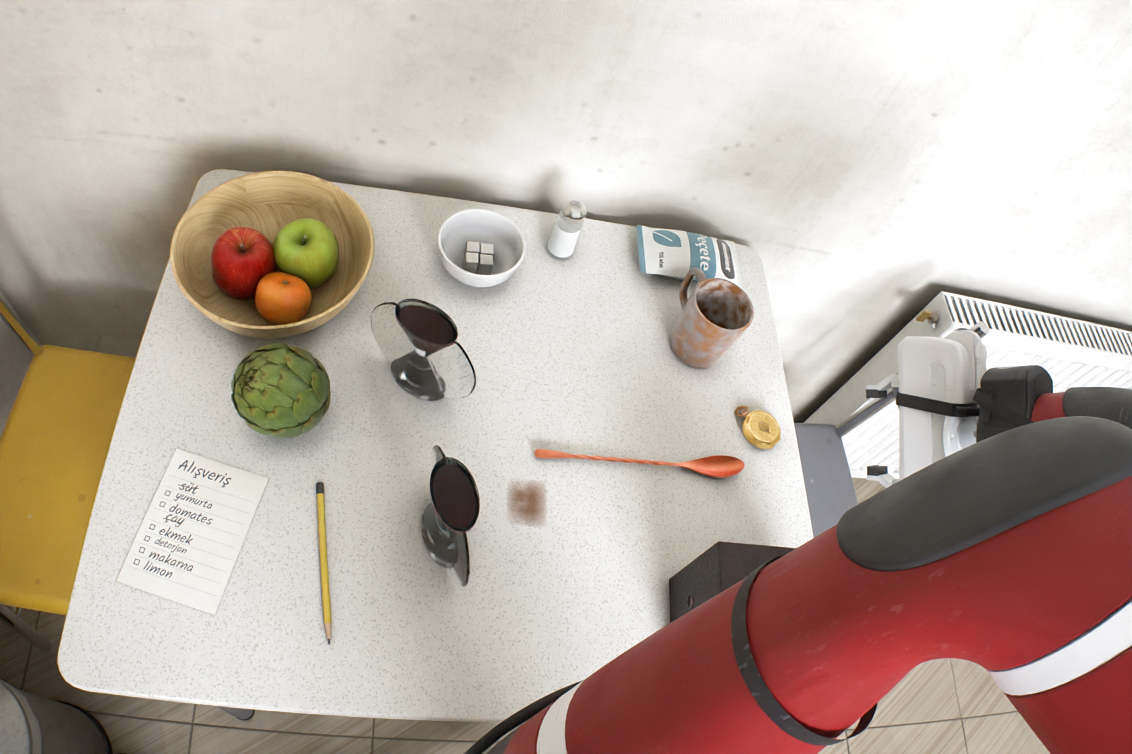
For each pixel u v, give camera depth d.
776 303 1.254
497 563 0.754
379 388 0.820
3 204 0.966
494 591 0.738
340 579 0.703
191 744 1.184
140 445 0.714
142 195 0.979
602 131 0.926
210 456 0.729
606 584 0.771
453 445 0.809
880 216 1.067
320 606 0.685
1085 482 0.228
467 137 0.928
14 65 0.768
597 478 0.833
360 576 0.710
